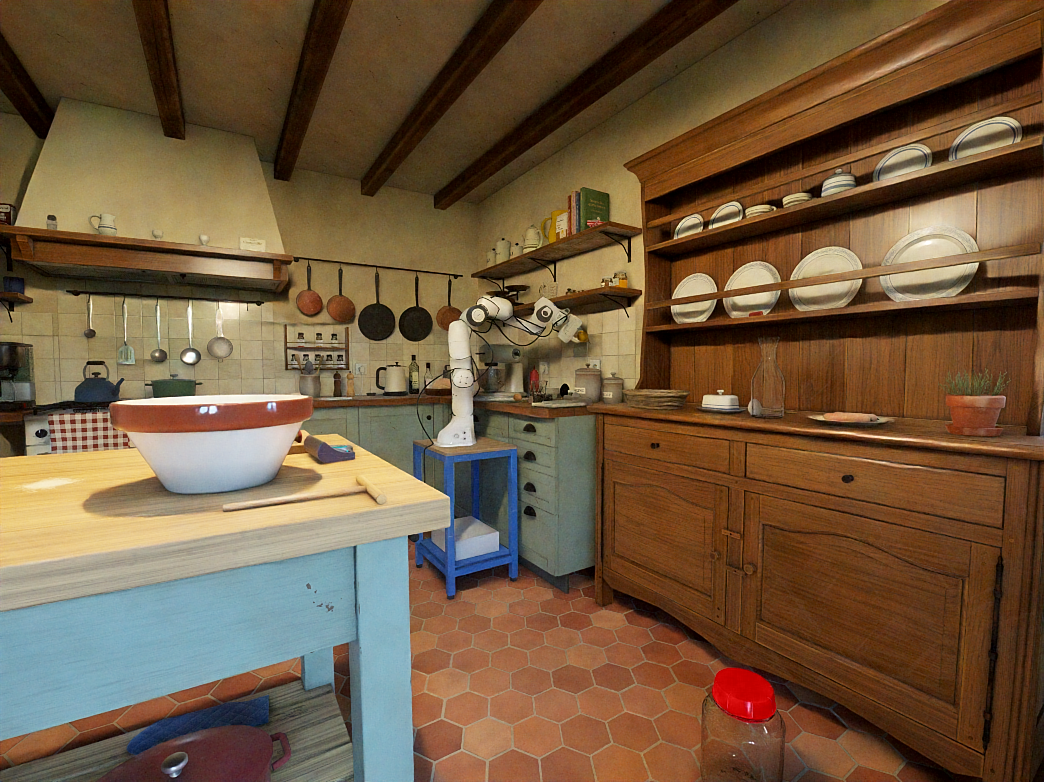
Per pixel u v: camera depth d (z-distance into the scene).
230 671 0.569
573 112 2.347
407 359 3.680
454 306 3.890
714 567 1.608
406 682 0.684
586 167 2.779
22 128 2.451
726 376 2.027
